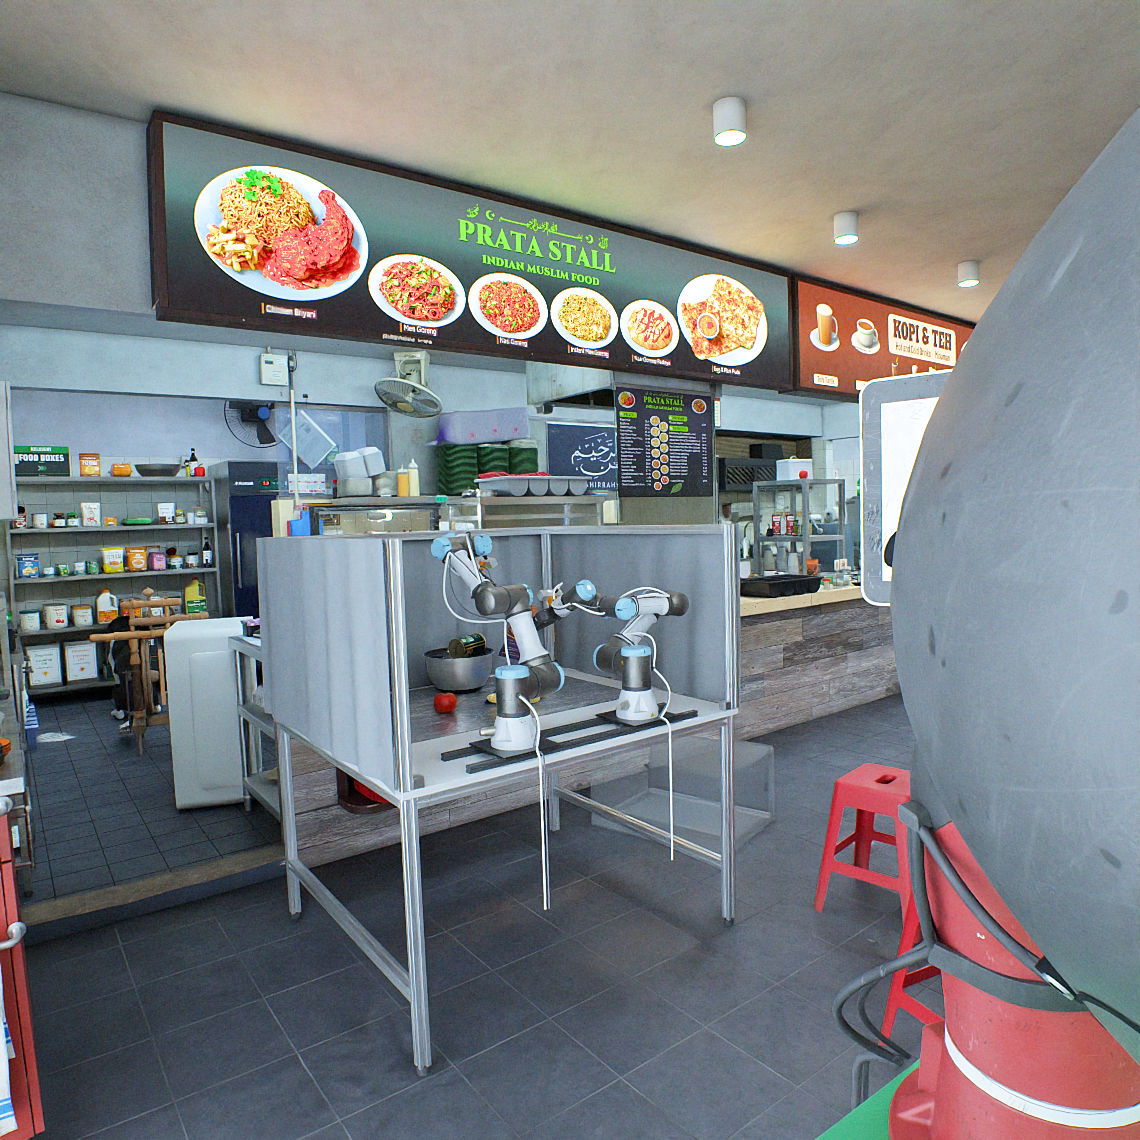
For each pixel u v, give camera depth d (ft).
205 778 12.056
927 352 18.825
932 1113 1.817
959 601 0.203
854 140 9.966
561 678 7.146
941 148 10.200
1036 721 0.177
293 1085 6.032
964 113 9.259
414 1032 6.138
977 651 0.196
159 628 16.542
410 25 7.352
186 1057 6.362
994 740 0.193
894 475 1.791
